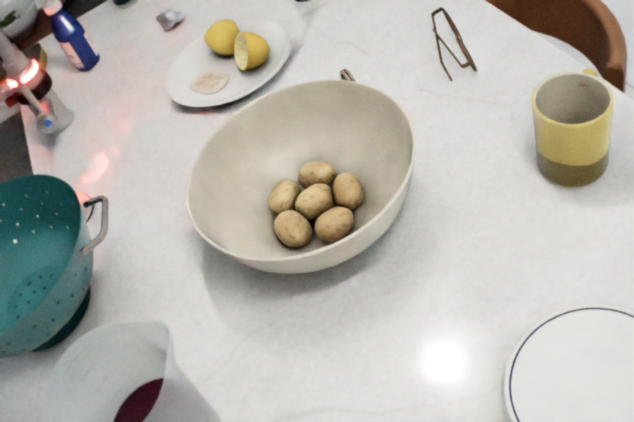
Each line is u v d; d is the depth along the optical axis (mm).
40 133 1031
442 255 668
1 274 793
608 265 605
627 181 658
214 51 985
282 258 600
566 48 2152
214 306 709
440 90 825
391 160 722
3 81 1146
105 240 824
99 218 854
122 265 787
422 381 588
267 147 783
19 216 797
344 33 960
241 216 743
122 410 604
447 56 863
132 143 937
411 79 853
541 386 532
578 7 1022
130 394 612
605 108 641
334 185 721
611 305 550
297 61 948
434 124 789
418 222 704
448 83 829
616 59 890
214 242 650
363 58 909
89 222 855
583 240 631
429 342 611
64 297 660
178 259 767
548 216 661
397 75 866
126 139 948
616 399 505
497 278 633
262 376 638
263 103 764
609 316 547
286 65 949
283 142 786
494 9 901
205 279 736
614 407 502
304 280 697
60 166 955
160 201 840
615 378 517
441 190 722
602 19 957
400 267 674
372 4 990
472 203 699
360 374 610
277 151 785
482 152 740
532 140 730
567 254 626
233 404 626
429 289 647
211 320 698
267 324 675
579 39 1070
